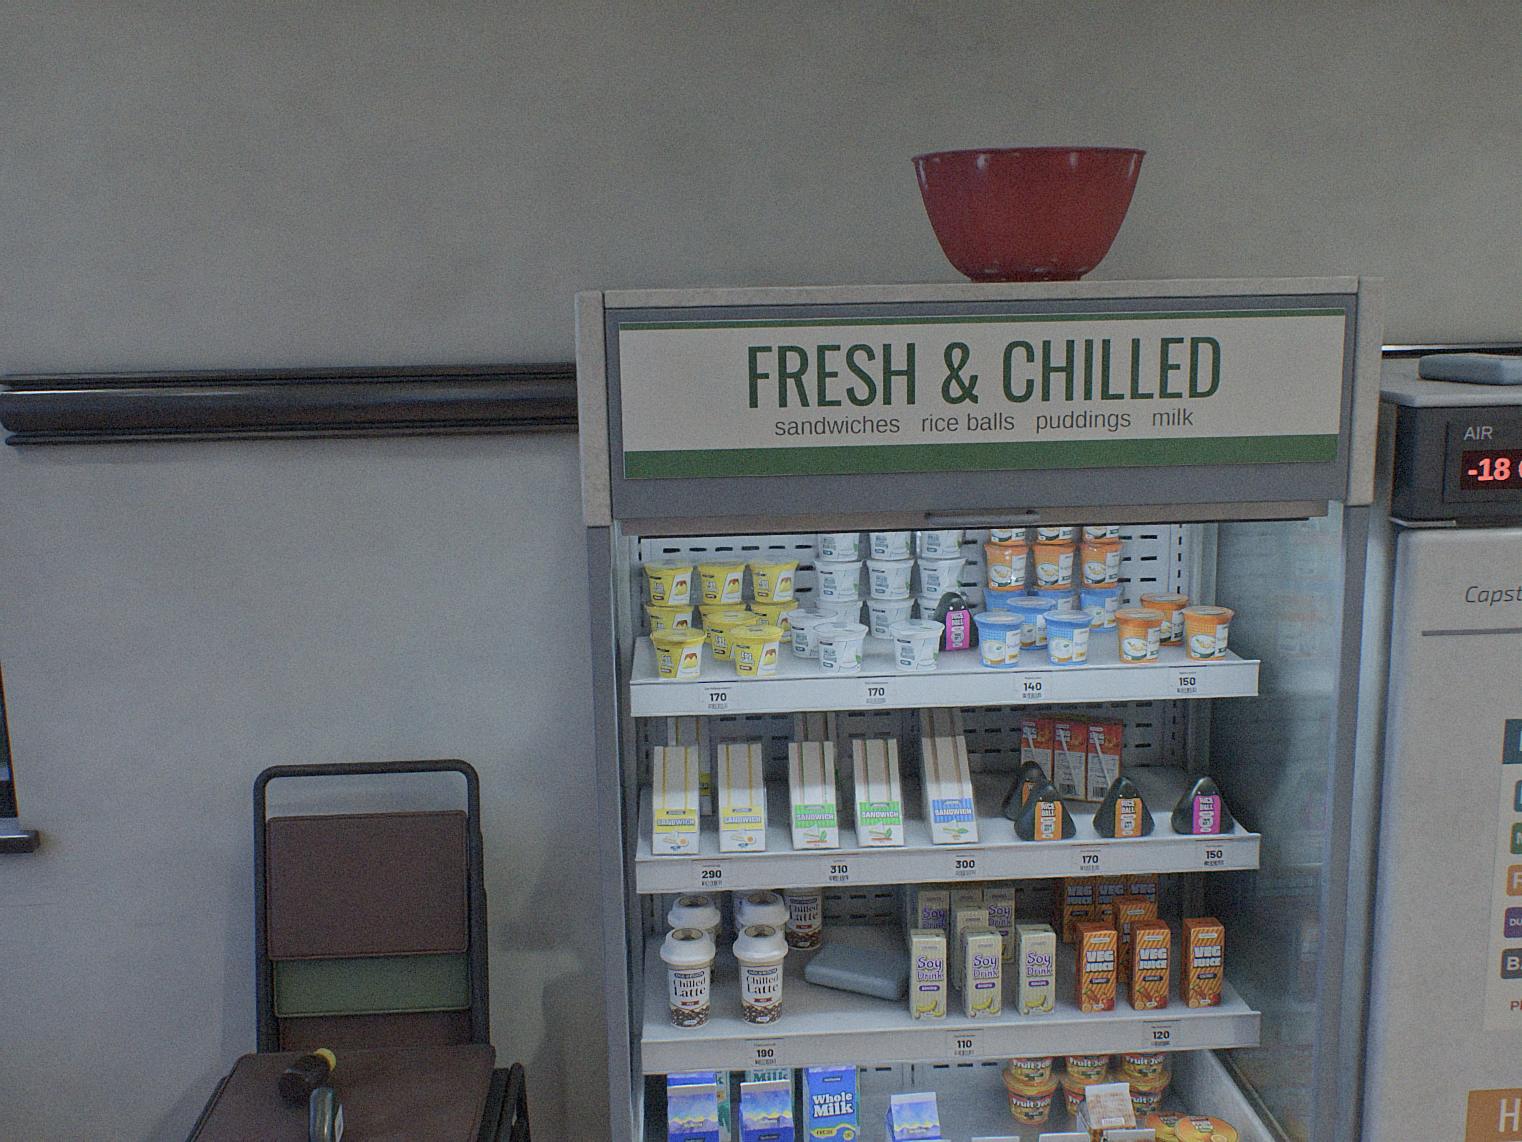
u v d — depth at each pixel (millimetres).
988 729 2405
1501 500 1745
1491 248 2403
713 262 2337
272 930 2328
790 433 1701
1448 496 1740
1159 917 2394
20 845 2415
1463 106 2359
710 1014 2107
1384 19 2328
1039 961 2071
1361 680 1875
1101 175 1741
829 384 1693
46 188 2262
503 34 2258
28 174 2256
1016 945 2097
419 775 2462
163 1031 2518
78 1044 2514
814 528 1755
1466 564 1751
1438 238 2395
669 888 2008
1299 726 2069
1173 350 1709
